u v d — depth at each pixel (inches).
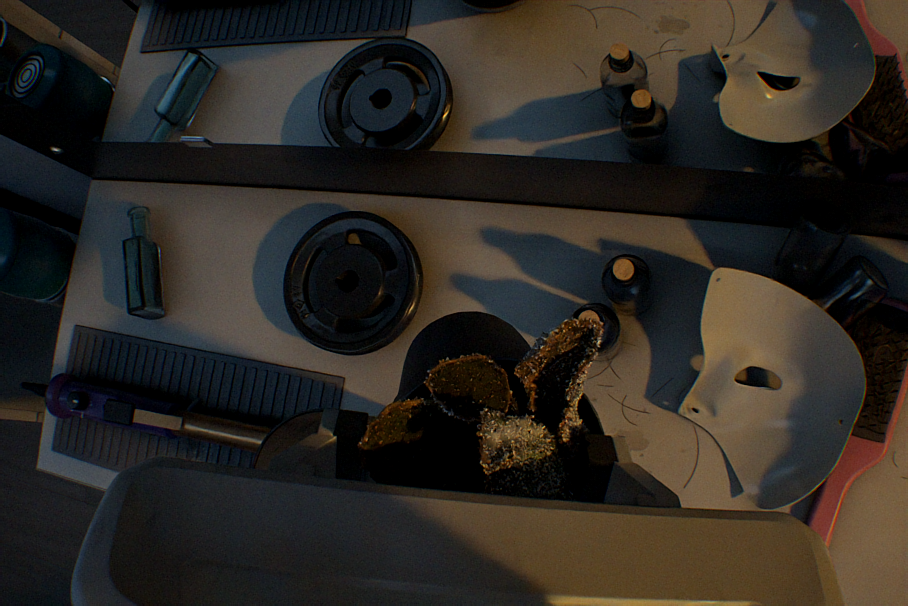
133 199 32.58
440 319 13.34
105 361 31.24
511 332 12.70
